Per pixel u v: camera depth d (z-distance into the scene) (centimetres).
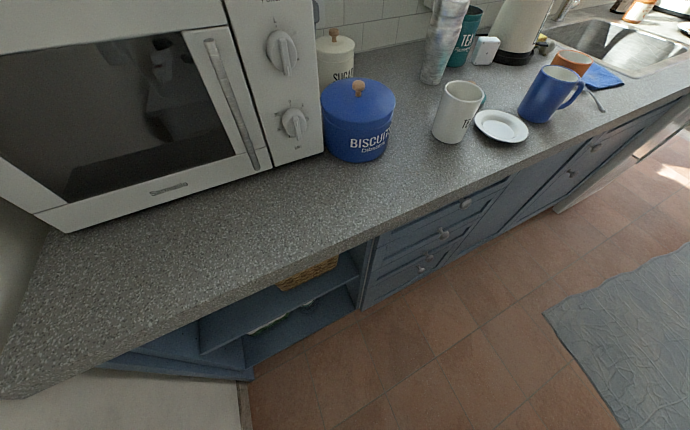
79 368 28.4
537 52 80.6
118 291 31.4
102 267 33.3
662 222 152.8
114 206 34.9
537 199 104.4
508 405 97.1
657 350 109.6
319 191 42.2
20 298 32.7
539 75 51.3
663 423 94.5
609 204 161.0
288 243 36.0
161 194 37.0
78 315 29.5
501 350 108.7
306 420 93.3
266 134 37.9
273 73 32.0
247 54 29.1
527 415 95.3
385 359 105.9
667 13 110.0
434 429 92.4
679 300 123.4
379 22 75.3
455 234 84.8
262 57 30.1
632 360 107.1
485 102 60.9
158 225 37.5
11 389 25.4
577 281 128.6
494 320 116.2
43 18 20.5
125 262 33.8
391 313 117.4
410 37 83.8
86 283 31.9
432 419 94.1
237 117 29.8
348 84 46.0
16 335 28.1
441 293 123.6
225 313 66.9
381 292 96.8
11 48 20.8
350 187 42.9
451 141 49.8
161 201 37.8
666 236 146.6
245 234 36.8
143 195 35.8
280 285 64.1
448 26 54.4
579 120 56.8
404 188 43.0
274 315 66.8
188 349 56.9
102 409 39.0
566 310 119.4
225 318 66.2
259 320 66.0
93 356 28.0
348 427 92.3
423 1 76.9
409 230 58.0
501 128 53.5
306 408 95.5
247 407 92.8
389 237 55.1
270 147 40.0
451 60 71.2
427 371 103.5
